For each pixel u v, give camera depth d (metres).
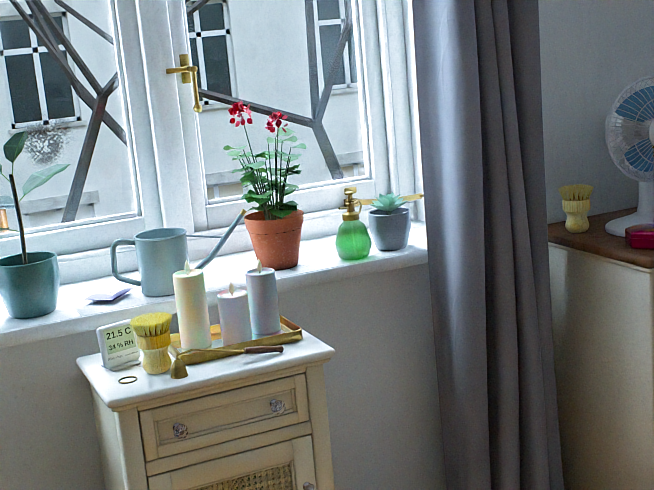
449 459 2.411
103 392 1.827
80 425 2.174
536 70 2.211
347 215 2.318
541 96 2.231
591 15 2.460
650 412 2.187
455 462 2.405
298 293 2.331
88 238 2.394
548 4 2.406
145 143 2.412
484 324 2.257
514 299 2.273
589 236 2.313
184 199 2.445
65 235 2.371
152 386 1.835
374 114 2.643
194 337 1.991
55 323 2.045
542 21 2.407
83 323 2.065
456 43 2.109
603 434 2.353
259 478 1.965
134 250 2.417
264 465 1.952
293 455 1.975
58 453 2.164
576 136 2.500
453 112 2.153
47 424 2.144
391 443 2.499
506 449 2.343
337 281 2.366
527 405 2.324
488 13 2.145
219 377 1.862
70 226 2.387
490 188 2.218
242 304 1.988
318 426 1.985
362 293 2.398
